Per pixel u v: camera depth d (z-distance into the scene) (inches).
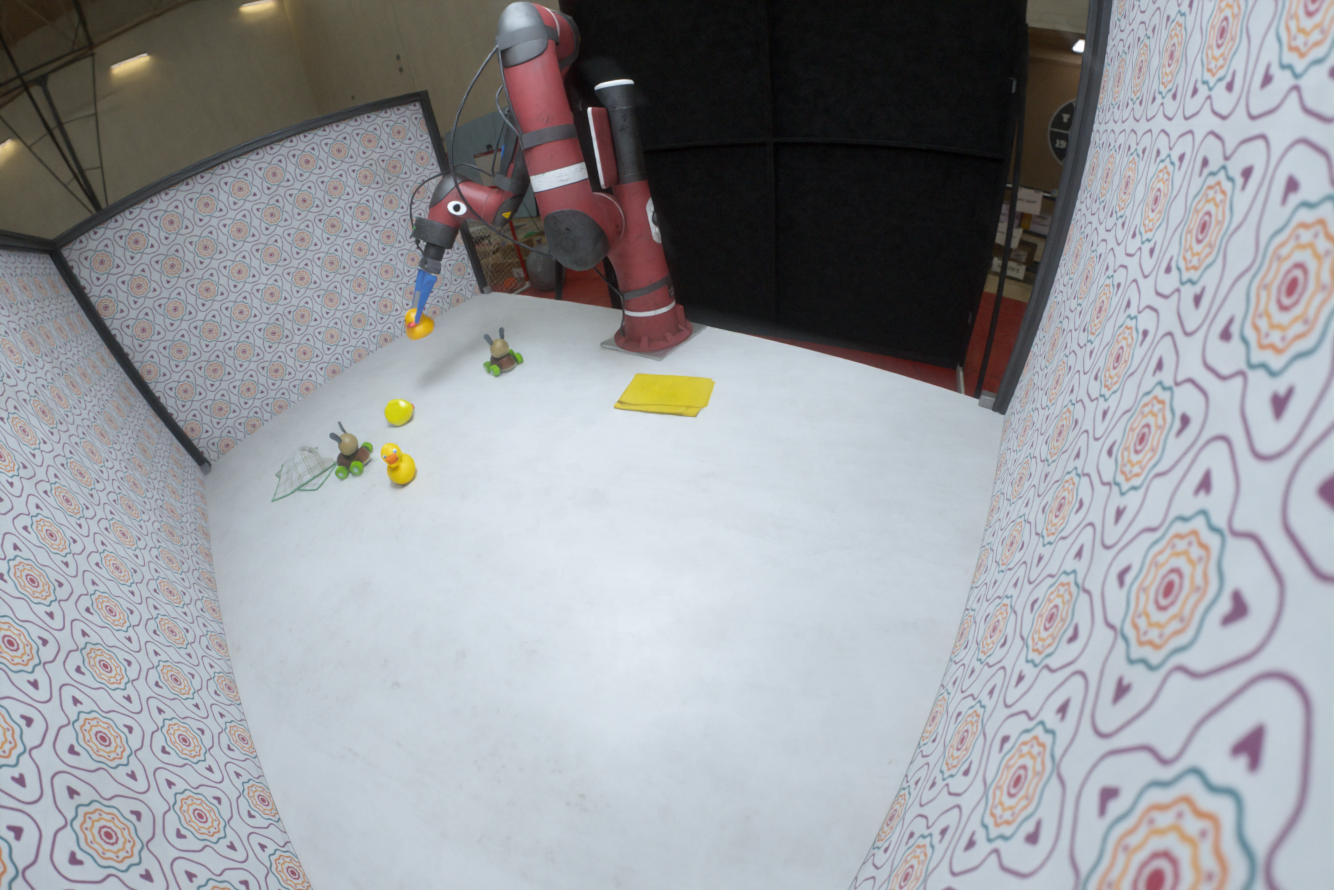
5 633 5.91
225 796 12.16
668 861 13.53
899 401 31.95
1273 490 2.81
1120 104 10.12
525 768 16.66
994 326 61.26
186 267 31.93
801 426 31.08
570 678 19.70
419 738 17.77
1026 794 5.95
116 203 22.42
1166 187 6.66
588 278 165.11
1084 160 16.01
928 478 25.85
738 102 75.35
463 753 17.22
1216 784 2.20
